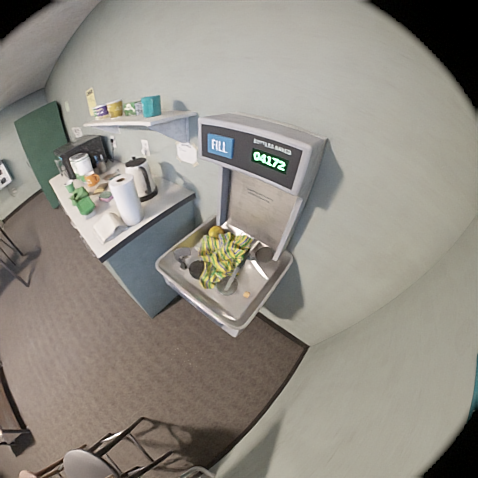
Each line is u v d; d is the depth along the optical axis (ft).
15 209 8.514
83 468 0.909
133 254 3.013
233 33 0.901
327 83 0.905
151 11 0.770
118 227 2.647
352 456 0.558
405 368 0.818
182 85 1.811
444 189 0.629
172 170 3.302
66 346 4.031
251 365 4.067
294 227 2.235
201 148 1.675
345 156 1.317
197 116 2.108
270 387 3.683
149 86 2.081
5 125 4.381
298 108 1.293
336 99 0.974
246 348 4.345
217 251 2.578
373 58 0.398
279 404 2.870
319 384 2.204
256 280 2.557
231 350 4.322
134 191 2.392
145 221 2.810
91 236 2.634
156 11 0.770
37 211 8.318
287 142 1.108
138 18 0.908
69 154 3.396
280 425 2.106
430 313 0.843
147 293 3.985
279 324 4.333
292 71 1.009
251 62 1.142
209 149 1.589
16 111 4.445
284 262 2.675
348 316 2.532
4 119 4.018
